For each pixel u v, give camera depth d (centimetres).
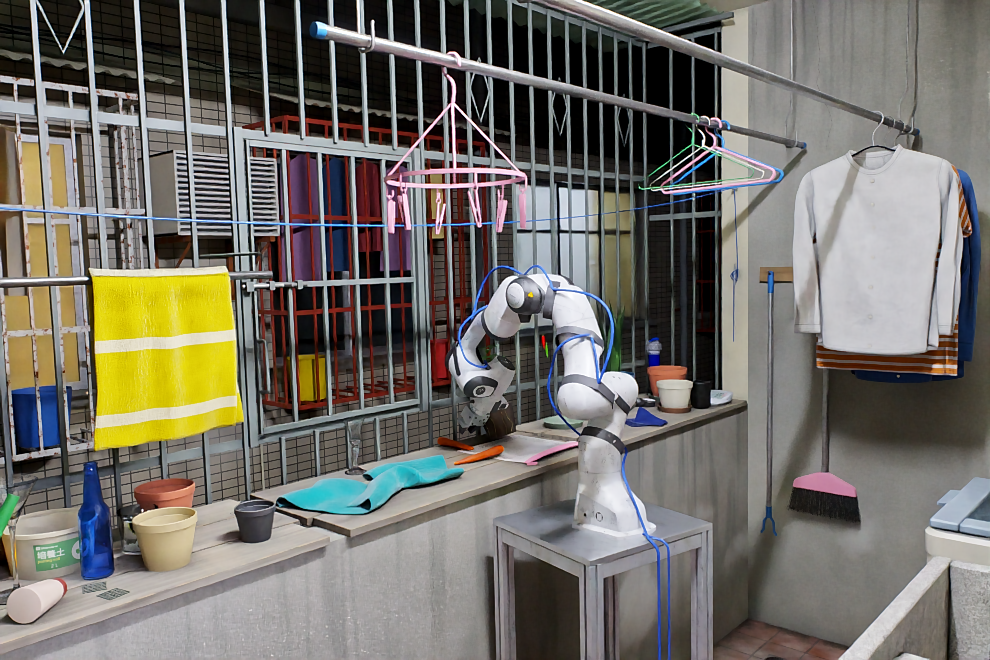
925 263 244.4
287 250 224.3
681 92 792.8
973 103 277.9
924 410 296.1
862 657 143.7
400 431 545.9
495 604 216.3
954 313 243.0
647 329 367.8
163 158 385.1
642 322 760.3
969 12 276.6
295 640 176.2
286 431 228.0
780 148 324.4
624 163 736.6
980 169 278.1
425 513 204.0
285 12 459.7
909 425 300.0
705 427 314.5
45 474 380.7
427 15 550.1
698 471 311.6
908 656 157.5
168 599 154.3
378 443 251.8
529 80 187.2
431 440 268.8
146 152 194.4
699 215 349.6
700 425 311.4
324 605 181.6
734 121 336.9
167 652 154.5
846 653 145.3
